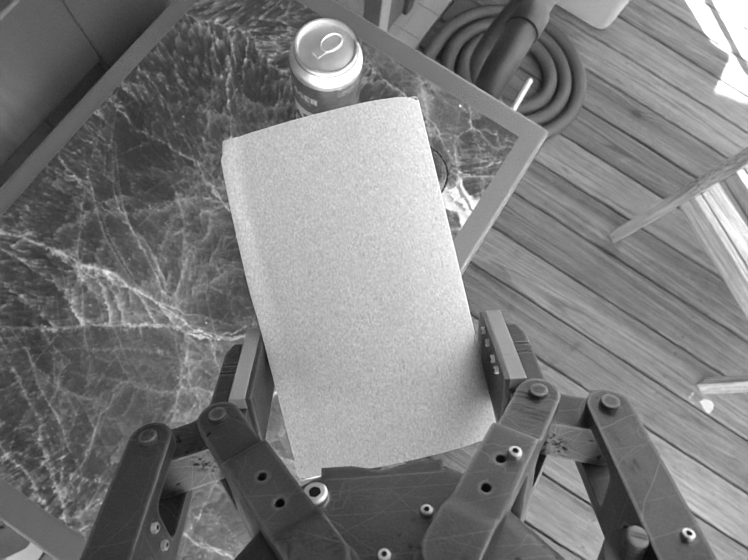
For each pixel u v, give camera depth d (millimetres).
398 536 115
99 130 543
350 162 172
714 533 1527
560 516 1500
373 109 173
